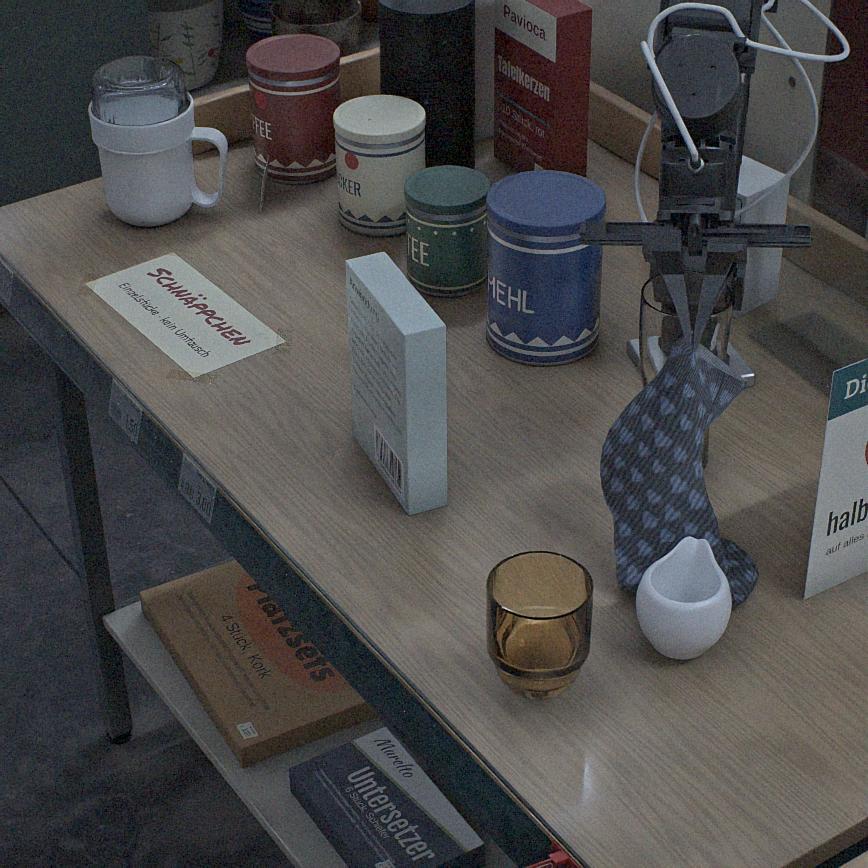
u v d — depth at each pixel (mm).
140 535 2729
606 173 2021
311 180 2007
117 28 3017
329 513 1543
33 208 1974
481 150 2068
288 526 1530
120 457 2885
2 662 2510
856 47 1762
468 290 1816
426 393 1476
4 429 2950
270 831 1980
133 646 2211
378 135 1845
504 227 1649
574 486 1569
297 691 2102
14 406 3002
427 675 1384
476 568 1484
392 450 1536
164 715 2424
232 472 1591
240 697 2095
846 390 1344
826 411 1653
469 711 1353
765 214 1735
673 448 1421
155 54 3437
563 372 1708
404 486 1529
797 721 1340
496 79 1998
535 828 1272
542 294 1671
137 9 3021
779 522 1526
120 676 2325
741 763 1307
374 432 1570
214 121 2059
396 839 1915
